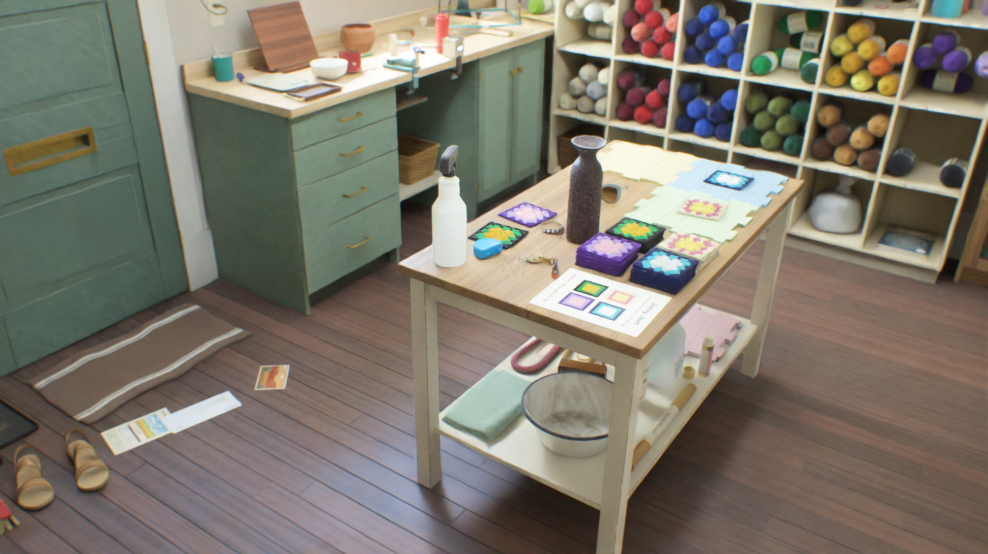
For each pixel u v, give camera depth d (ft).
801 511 7.954
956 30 11.638
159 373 9.771
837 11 11.366
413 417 9.153
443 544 7.515
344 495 8.060
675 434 7.860
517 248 7.318
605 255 6.891
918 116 12.341
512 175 14.401
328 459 8.516
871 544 7.592
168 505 7.901
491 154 13.631
